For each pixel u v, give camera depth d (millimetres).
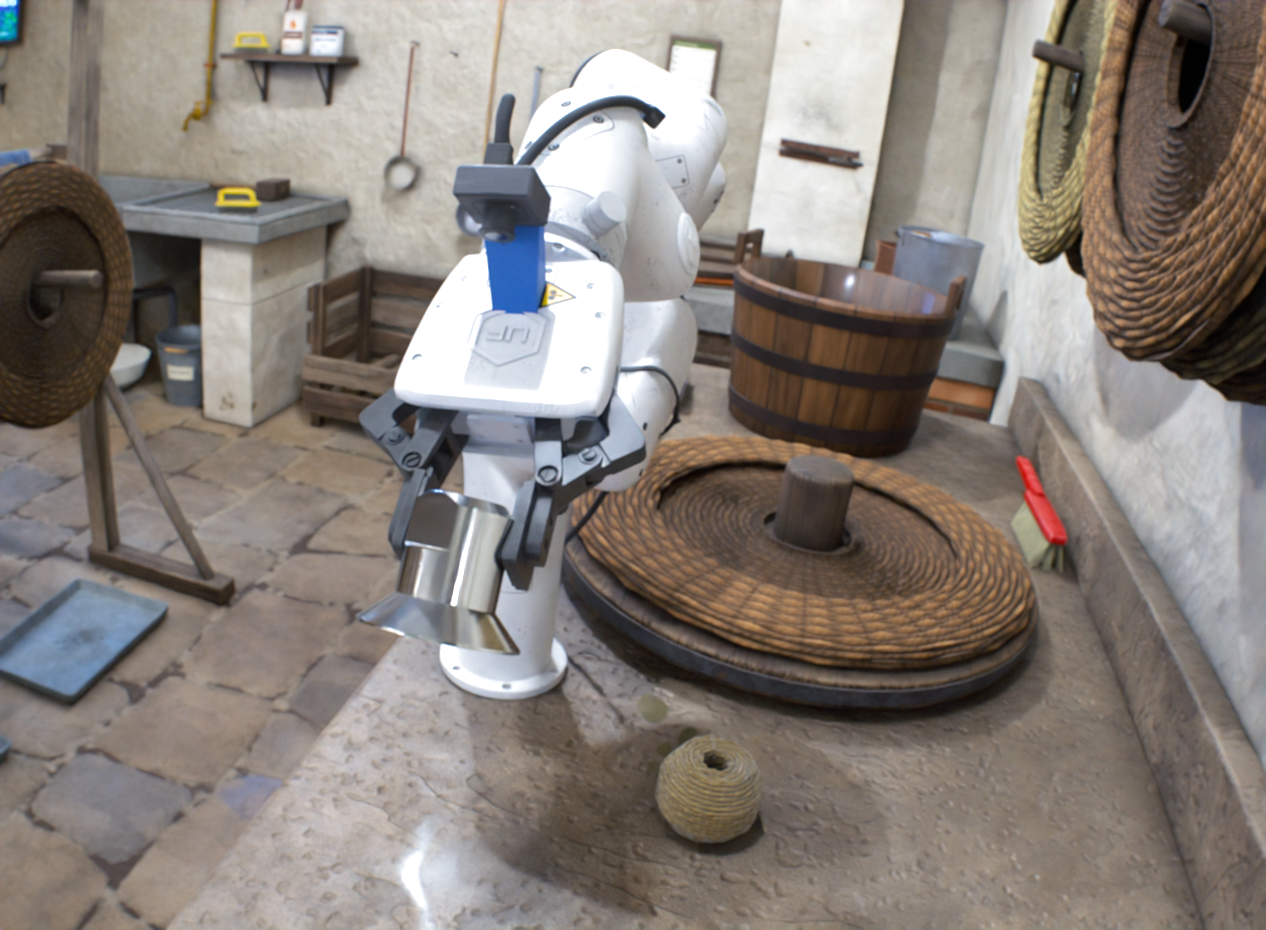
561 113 532
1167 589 1019
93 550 2373
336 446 3338
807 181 2993
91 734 1797
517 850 710
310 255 3535
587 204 486
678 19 3070
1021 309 2121
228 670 2087
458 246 3550
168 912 1425
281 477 3058
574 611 1049
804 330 1507
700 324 2336
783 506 1133
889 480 1316
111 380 2188
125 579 2361
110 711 1874
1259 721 745
